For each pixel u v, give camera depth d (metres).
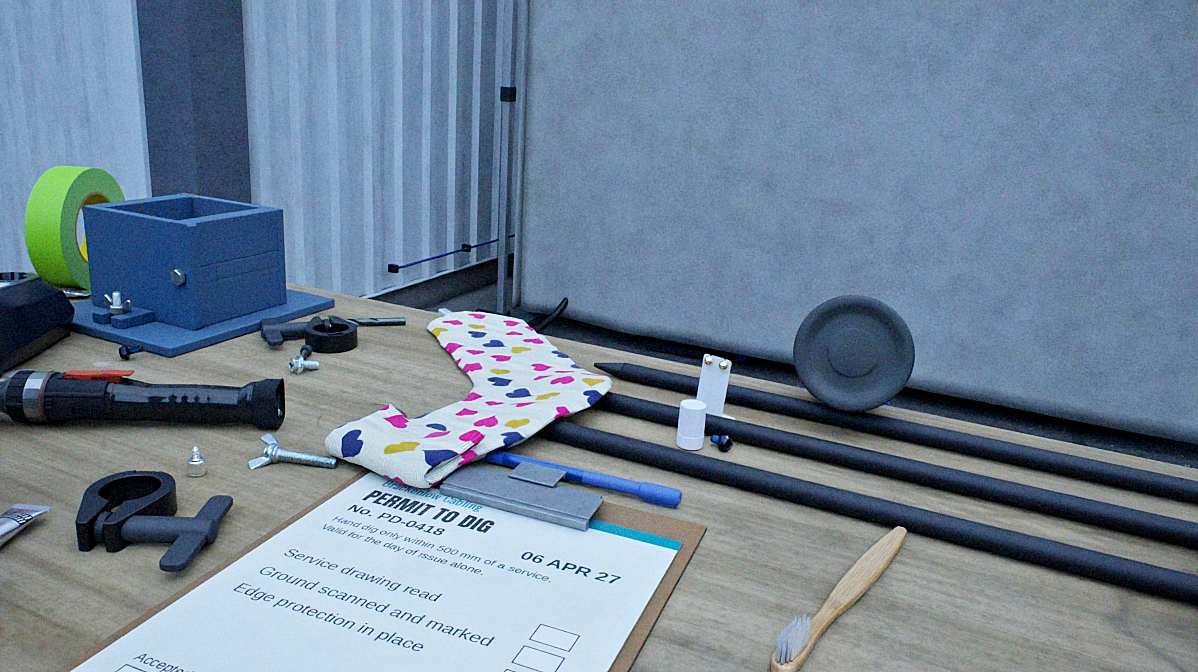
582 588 0.457
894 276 3.159
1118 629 0.458
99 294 0.854
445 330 0.860
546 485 0.548
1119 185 2.791
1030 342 3.013
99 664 0.379
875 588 0.481
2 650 0.390
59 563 0.457
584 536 0.507
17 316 0.705
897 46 2.980
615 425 0.679
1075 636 0.449
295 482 0.558
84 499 0.486
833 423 0.701
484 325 0.885
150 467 0.566
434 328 0.867
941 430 0.668
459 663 0.394
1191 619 0.470
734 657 0.417
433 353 0.817
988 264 3.013
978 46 2.874
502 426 0.627
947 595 0.479
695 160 3.384
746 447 0.654
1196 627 0.464
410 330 0.881
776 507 0.565
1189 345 2.807
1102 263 2.861
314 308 0.915
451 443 0.565
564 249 3.745
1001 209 2.956
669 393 0.753
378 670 0.386
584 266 3.718
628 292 3.640
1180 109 2.675
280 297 0.902
